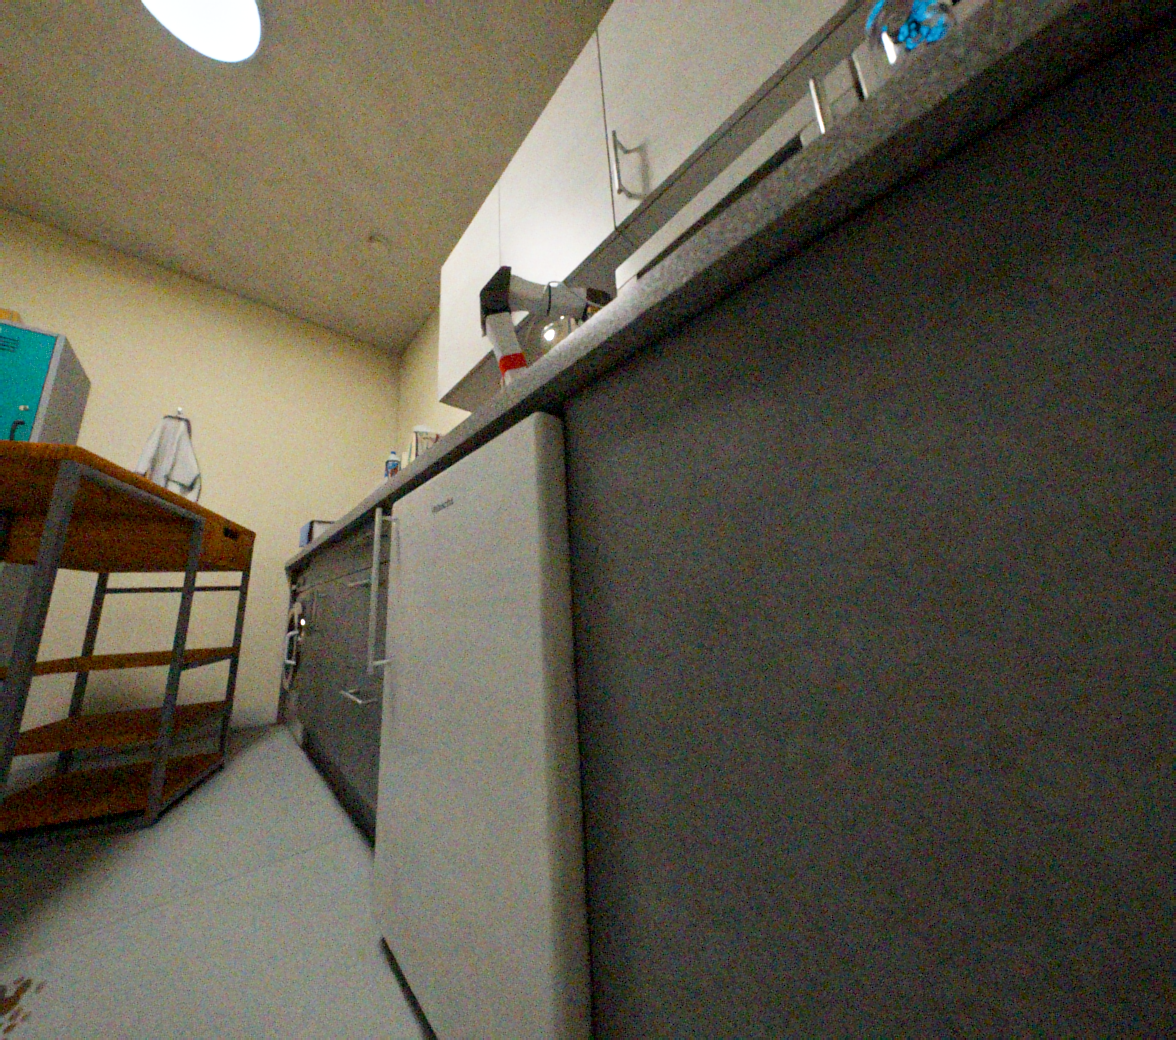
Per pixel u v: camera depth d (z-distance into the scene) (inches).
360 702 35.41
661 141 31.32
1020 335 8.33
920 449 9.35
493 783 18.45
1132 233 7.39
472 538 22.71
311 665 62.35
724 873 11.66
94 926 30.37
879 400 10.07
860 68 16.16
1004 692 7.96
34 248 75.84
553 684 16.58
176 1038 22.00
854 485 10.27
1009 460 8.25
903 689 9.12
